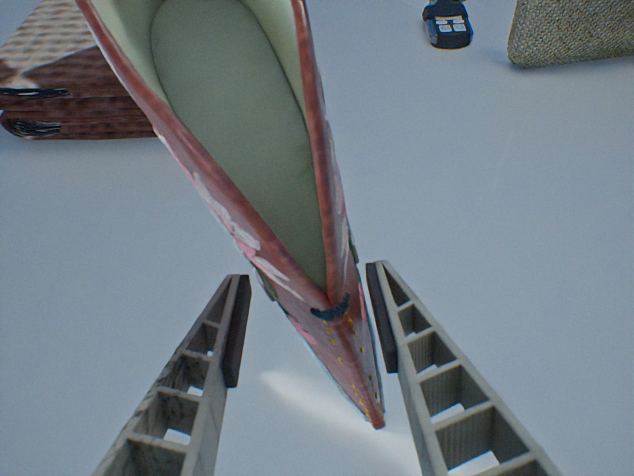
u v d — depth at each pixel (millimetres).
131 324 362
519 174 446
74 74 457
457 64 570
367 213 423
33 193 460
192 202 442
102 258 405
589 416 303
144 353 346
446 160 463
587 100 513
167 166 476
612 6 499
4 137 520
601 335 338
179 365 91
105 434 310
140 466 77
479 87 538
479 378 79
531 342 337
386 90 542
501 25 624
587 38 518
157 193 452
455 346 87
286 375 330
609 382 317
